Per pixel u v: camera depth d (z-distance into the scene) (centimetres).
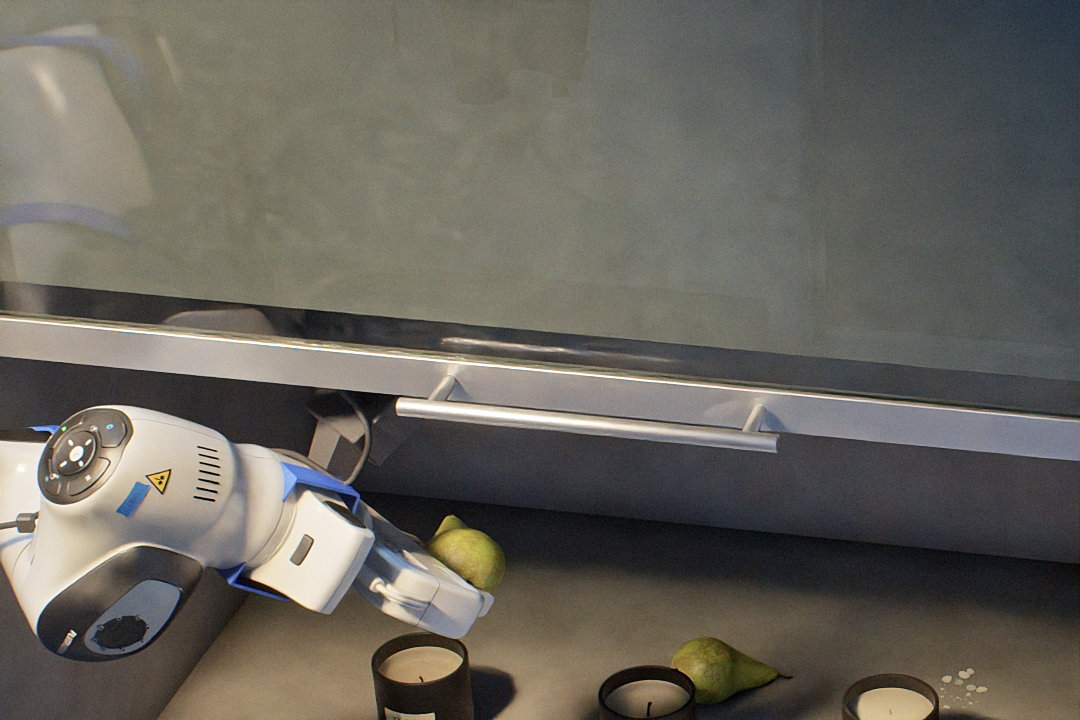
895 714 218.1
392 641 223.3
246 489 167.8
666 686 221.6
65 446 162.8
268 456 170.9
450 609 175.2
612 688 219.8
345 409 174.1
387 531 181.2
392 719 220.5
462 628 176.5
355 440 172.1
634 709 219.9
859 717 217.7
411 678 223.0
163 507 163.1
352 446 174.5
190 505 164.3
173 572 166.2
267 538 169.4
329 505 170.5
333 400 175.0
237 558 169.7
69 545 163.3
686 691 220.2
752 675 230.4
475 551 184.3
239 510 167.4
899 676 220.5
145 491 161.9
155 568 165.1
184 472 163.5
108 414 162.8
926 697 219.9
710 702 228.4
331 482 172.4
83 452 161.9
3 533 169.3
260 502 168.6
